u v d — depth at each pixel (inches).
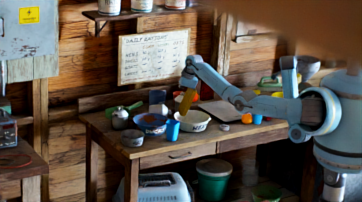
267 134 163.35
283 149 201.85
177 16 172.46
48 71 154.29
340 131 125.91
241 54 186.77
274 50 192.37
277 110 127.92
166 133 154.03
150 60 167.66
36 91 155.16
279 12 7.90
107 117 160.45
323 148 129.04
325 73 200.44
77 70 162.90
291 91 145.86
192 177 191.61
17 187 132.84
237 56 186.28
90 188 165.13
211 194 177.53
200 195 179.73
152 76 169.41
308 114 122.37
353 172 128.55
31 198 134.97
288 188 192.04
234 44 184.45
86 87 165.54
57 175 169.10
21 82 156.52
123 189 160.83
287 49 194.28
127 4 164.16
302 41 7.65
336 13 7.16
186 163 188.86
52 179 168.73
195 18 175.42
